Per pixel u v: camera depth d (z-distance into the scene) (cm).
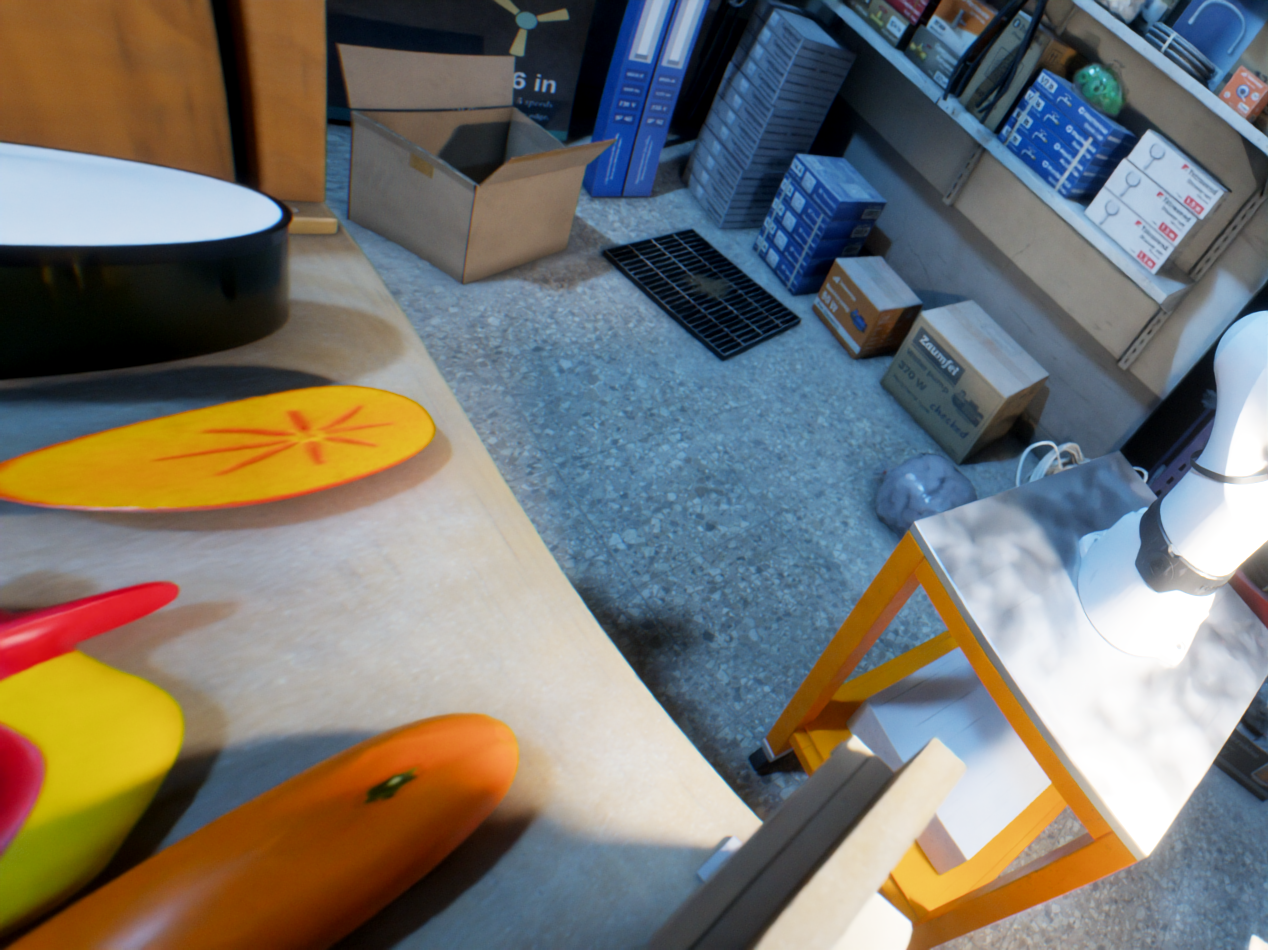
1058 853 46.7
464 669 22.2
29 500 19.8
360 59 77.1
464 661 22.3
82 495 20.2
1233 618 73.2
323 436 23.7
